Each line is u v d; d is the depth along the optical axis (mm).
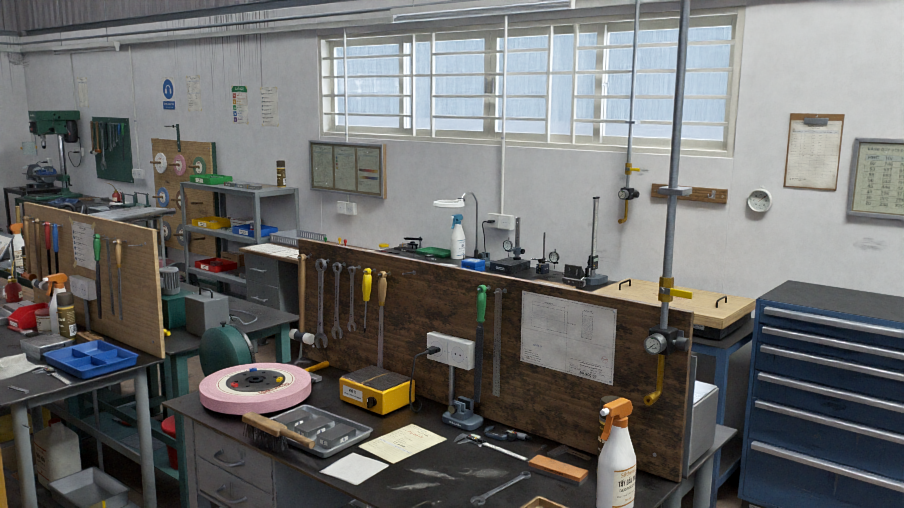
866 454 3030
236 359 2807
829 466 3096
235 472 2325
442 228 4881
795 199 3479
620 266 4104
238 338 2845
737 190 3641
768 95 3485
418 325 2465
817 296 3248
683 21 1706
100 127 7463
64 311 3164
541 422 2204
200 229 5981
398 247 4946
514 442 2183
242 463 2281
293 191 5713
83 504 3128
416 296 2450
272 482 2206
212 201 6399
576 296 2062
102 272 3215
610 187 4071
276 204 5950
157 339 2999
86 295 3261
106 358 2985
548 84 4233
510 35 4391
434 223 4919
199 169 6420
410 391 2306
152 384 4378
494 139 4568
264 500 2245
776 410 3200
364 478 1965
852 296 3252
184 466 3182
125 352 2978
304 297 2762
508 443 2176
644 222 3975
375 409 2360
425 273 2409
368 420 2325
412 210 5026
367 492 1900
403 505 1840
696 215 3790
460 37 4623
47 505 3155
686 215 3823
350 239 5460
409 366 2520
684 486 2260
